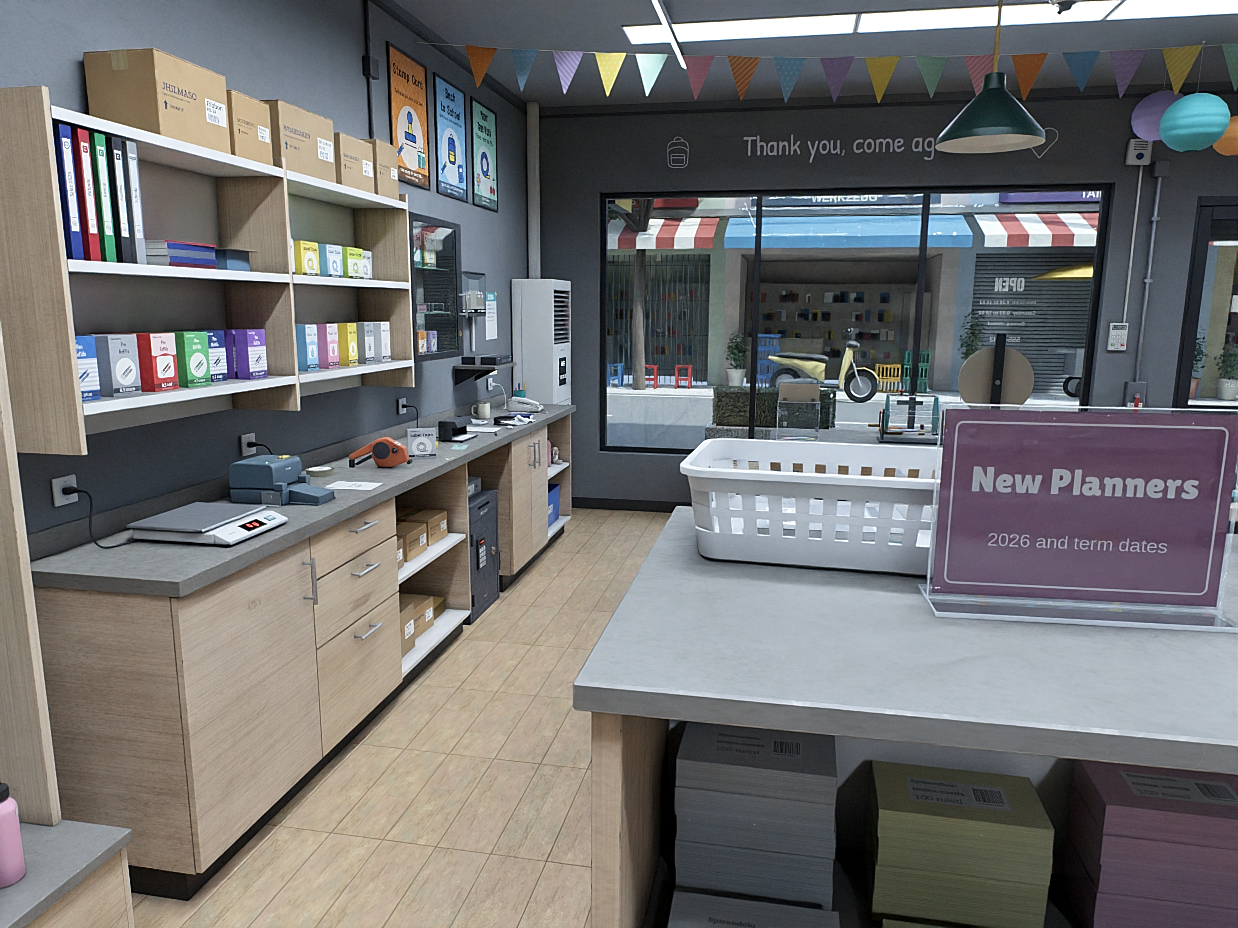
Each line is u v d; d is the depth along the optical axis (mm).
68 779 2265
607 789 559
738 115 6053
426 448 3785
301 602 2649
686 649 591
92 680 2192
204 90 2480
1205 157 5554
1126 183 5666
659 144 6190
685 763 697
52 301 2018
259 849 2507
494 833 2592
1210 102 4571
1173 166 5597
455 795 2791
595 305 6487
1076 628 635
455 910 2260
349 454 3847
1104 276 5812
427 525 3842
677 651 587
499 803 2748
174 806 2213
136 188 2221
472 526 4241
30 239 2000
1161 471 648
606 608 4535
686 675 549
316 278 3063
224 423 3016
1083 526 663
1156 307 5762
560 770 2946
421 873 2406
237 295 2952
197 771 2203
